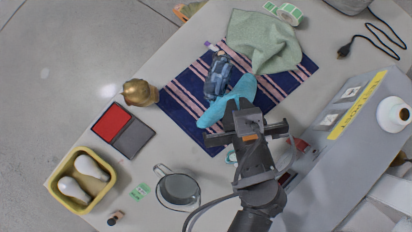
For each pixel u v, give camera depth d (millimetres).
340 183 538
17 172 1636
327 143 576
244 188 435
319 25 790
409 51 789
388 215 837
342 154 539
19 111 1645
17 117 1644
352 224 645
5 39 1656
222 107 628
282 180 613
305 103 785
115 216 753
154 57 788
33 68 1651
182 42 789
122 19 1657
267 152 483
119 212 759
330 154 539
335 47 789
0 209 1630
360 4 688
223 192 780
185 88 782
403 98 541
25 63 1652
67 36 1656
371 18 791
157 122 784
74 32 1656
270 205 416
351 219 646
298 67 783
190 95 782
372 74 630
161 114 785
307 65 784
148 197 780
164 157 782
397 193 515
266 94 782
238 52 782
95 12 1659
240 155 487
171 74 787
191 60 788
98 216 778
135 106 785
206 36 789
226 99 598
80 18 1658
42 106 1646
